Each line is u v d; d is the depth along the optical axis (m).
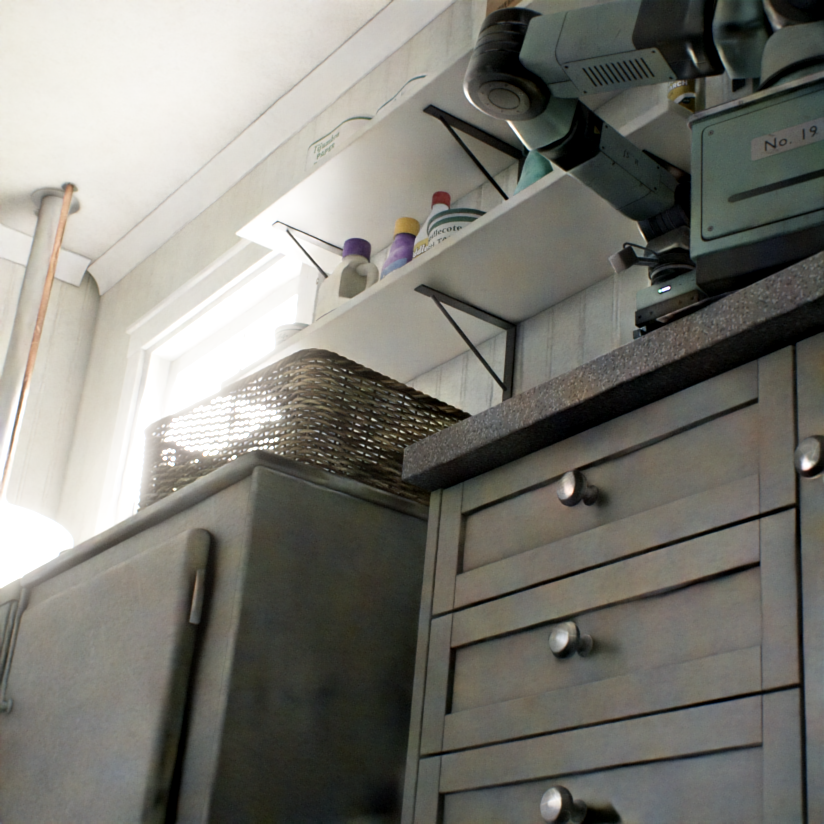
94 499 4.114
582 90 1.620
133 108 3.852
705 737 1.141
